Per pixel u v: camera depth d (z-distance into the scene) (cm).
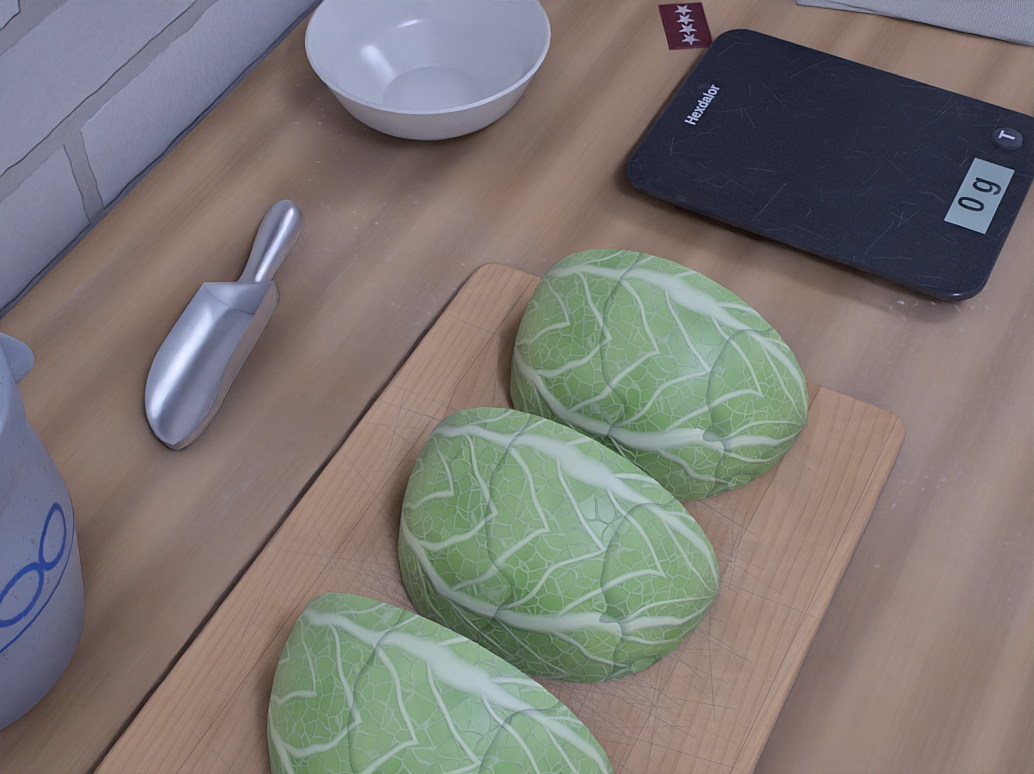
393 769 57.4
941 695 68.3
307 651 60.7
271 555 70.8
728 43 96.1
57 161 84.5
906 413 78.9
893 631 70.5
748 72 94.2
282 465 77.0
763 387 70.9
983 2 101.2
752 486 73.2
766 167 88.6
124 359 81.7
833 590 69.7
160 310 84.0
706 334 70.0
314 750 58.9
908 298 84.2
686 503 72.6
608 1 102.0
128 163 90.6
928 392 79.8
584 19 100.8
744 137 90.3
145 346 82.3
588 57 98.2
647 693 66.1
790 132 90.6
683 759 64.1
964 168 88.4
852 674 69.1
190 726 65.2
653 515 64.3
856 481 73.4
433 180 90.7
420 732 57.3
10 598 61.2
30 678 65.8
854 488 73.1
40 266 86.6
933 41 99.0
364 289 84.9
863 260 83.6
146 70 88.9
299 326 83.1
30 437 62.8
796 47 95.8
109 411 79.3
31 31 78.7
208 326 82.4
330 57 92.5
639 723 65.2
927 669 69.2
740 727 65.0
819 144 89.8
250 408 79.4
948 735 67.1
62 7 80.2
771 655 67.2
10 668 63.7
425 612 67.8
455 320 80.4
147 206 89.4
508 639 65.3
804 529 71.6
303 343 82.3
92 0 82.2
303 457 77.3
